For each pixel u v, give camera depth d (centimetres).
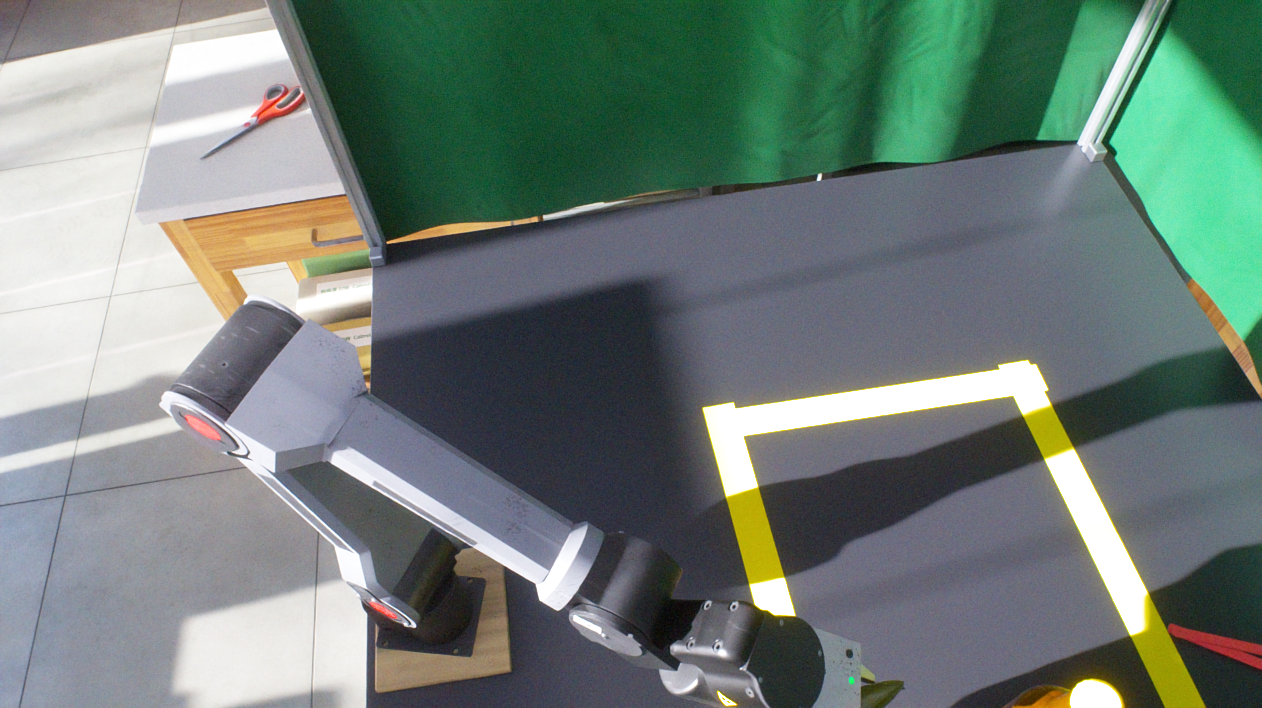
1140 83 109.1
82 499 198.6
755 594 86.1
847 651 62.1
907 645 82.4
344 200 140.7
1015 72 109.3
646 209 116.7
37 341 226.1
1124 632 81.8
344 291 189.5
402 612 71.5
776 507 91.3
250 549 189.1
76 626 181.3
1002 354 100.3
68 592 185.7
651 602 53.0
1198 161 100.7
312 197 139.2
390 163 106.6
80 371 219.6
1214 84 96.9
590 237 114.4
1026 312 103.5
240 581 185.0
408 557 72.4
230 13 306.5
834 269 108.9
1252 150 92.2
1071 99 113.9
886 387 98.7
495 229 116.2
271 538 190.3
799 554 88.2
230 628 179.3
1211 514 87.8
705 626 52.2
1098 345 100.2
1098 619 82.6
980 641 82.2
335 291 189.6
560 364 103.2
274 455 49.7
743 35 99.2
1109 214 111.5
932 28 101.7
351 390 51.8
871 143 116.1
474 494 52.5
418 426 53.1
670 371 101.7
